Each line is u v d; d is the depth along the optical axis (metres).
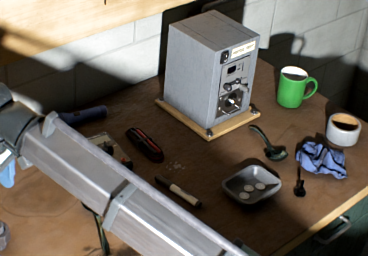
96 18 1.669
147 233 1.059
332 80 2.772
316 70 2.632
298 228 1.491
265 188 1.591
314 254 1.680
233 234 1.461
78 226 1.441
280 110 1.873
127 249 1.396
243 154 1.697
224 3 1.961
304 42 2.462
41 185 1.538
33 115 1.134
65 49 1.677
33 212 1.463
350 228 1.778
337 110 1.899
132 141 1.693
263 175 1.612
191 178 1.605
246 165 1.662
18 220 1.438
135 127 1.753
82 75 1.765
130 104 1.837
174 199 1.539
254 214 1.519
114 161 1.070
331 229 1.673
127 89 1.897
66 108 1.785
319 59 2.605
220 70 1.658
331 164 1.645
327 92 2.794
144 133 1.711
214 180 1.605
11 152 1.189
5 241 1.336
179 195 1.540
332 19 2.523
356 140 1.765
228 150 1.705
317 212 1.539
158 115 1.805
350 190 1.613
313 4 2.375
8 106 1.144
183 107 1.786
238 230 1.473
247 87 1.732
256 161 1.678
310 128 1.814
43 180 1.553
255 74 2.021
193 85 1.719
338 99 2.903
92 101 1.834
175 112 1.802
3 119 1.123
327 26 2.522
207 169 1.637
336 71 2.758
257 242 1.446
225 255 1.046
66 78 1.730
